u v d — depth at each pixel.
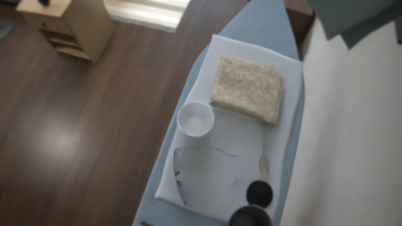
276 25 0.793
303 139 1.041
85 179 1.476
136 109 1.649
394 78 0.461
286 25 0.793
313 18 1.435
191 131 0.655
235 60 0.730
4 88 1.750
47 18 1.347
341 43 0.853
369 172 0.470
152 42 1.853
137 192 1.444
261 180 0.605
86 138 1.579
